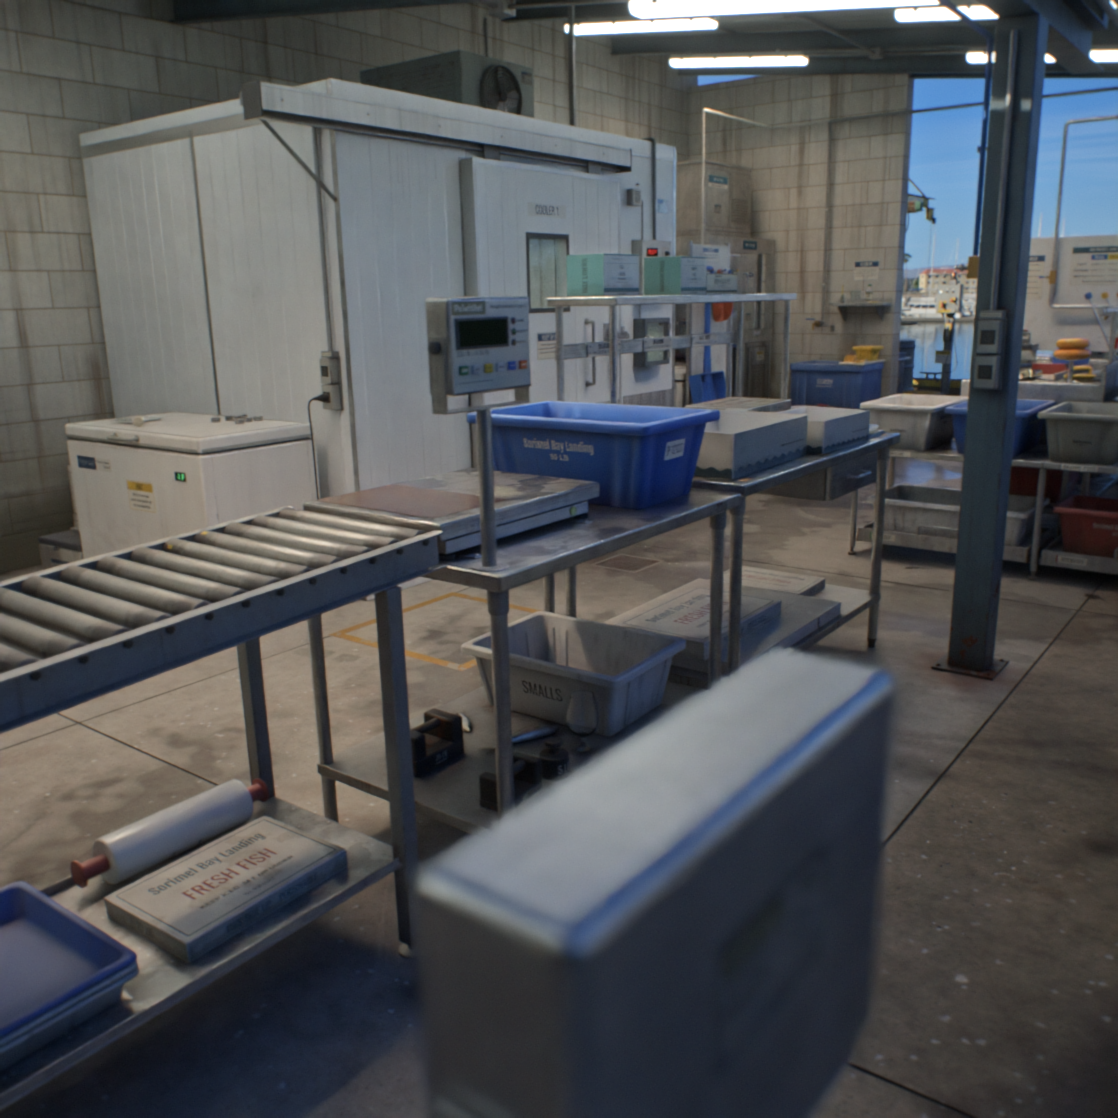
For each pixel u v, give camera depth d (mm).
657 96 10068
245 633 1817
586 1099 286
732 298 3677
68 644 1577
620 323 6207
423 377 5058
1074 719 3440
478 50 8008
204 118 4928
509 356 2097
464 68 6033
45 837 2801
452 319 1949
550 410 3217
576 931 276
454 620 4639
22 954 1857
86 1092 1883
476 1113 309
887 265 9675
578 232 5755
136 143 5297
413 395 5020
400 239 4812
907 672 3898
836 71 9372
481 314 2012
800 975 408
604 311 6060
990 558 3746
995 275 3500
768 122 10070
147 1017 1733
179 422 4871
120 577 2008
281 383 5001
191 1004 2120
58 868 2645
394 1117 1816
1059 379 6146
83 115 5629
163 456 4445
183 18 5922
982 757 3176
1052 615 4541
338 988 2164
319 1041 2008
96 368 5893
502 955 285
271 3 5461
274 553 2070
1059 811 2836
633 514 2688
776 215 10228
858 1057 1938
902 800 2918
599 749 2752
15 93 5328
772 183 10181
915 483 7715
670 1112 329
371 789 2583
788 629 3552
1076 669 3891
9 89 5302
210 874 2096
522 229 5368
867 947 478
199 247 5165
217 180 4967
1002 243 3493
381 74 6388
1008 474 3743
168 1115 1827
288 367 4941
